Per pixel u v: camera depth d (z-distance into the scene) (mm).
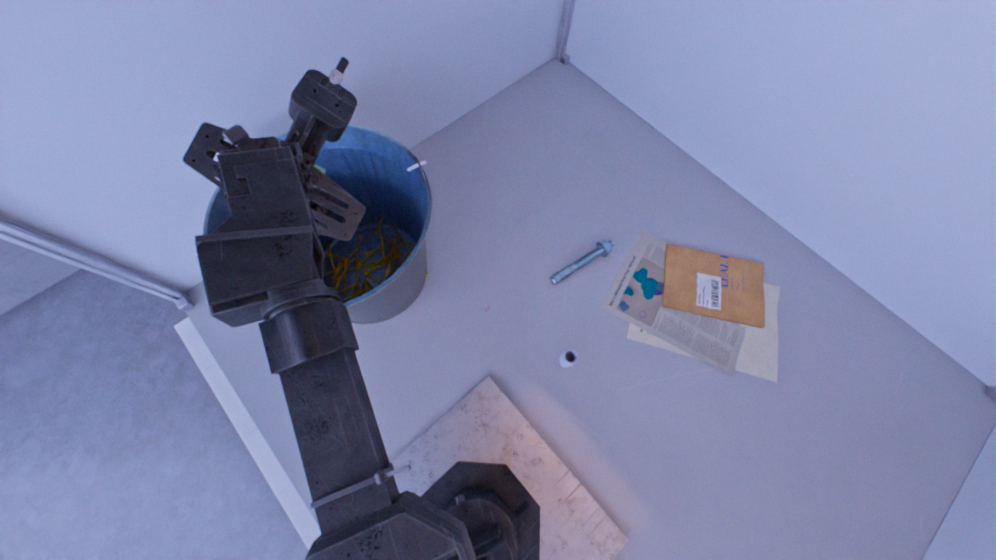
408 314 706
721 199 826
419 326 699
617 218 800
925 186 576
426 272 689
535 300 725
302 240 229
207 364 664
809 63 590
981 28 443
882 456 640
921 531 600
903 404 674
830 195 690
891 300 726
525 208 802
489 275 741
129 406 1443
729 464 628
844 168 645
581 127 890
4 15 343
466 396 645
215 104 513
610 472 618
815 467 630
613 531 578
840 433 652
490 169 837
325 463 203
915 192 591
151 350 1524
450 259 751
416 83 726
